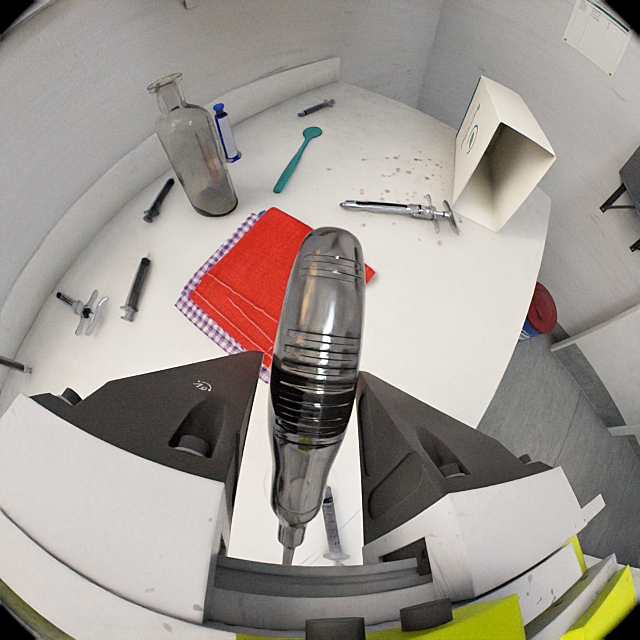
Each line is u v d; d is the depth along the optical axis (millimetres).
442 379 233
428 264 274
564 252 847
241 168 324
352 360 77
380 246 280
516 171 251
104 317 248
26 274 200
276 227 266
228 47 235
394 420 62
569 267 869
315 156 333
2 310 175
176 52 187
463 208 306
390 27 380
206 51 218
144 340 241
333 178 316
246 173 320
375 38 397
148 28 122
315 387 72
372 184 314
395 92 671
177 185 317
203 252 276
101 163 234
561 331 1142
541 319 944
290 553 84
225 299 244
